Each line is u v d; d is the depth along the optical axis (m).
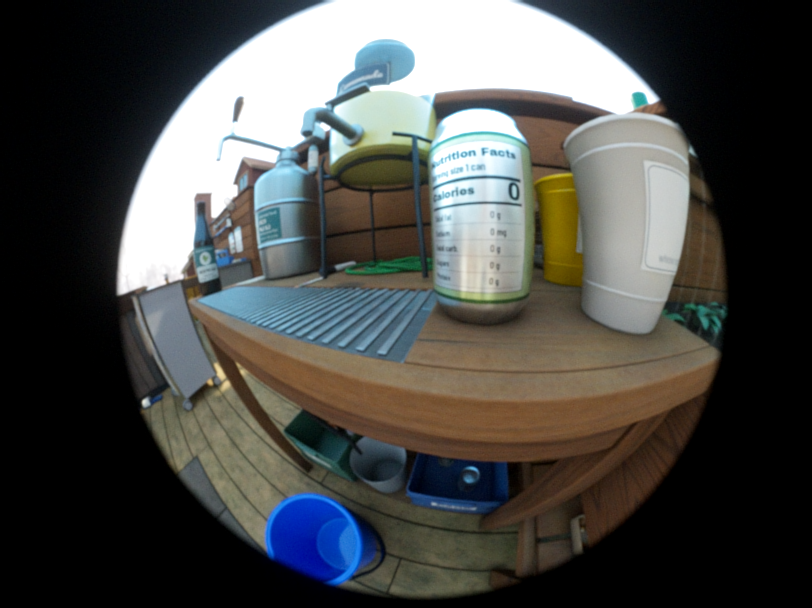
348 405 0.073
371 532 0.263
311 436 0.546
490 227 0.077
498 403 0.050
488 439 0.057
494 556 0.156
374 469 0.484
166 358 0.382
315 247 0.379
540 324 0.094
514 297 0.088
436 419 0.060
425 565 0.156
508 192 0.071
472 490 0.389
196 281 1.766
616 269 0.066
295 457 0.424
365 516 0.326
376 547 0.212
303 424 0.523
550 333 0.083
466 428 0.058
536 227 0.265
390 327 0.156
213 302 0.185
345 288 0.219
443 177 0.081
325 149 0.455
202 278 0.230
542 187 0.157
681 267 0.167
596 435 0.065
